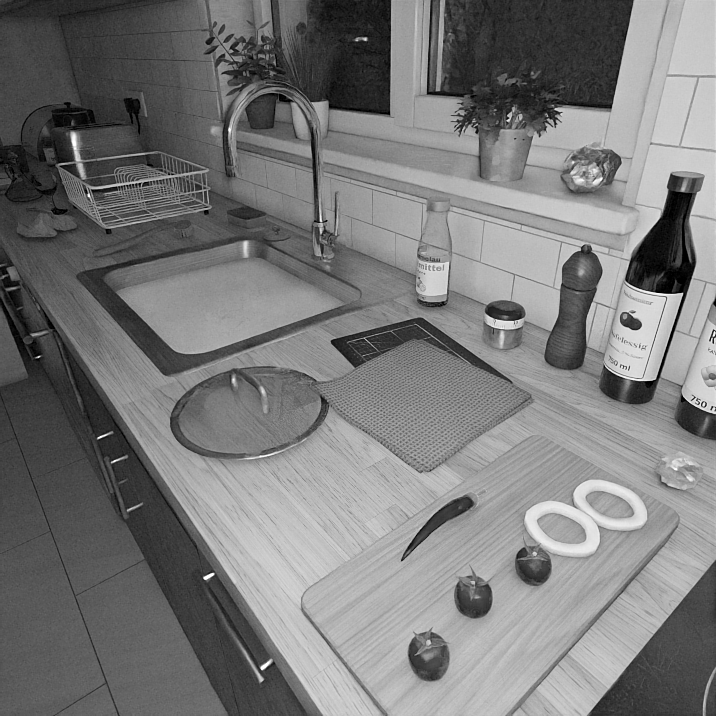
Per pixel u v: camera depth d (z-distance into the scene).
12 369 2.436
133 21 1.801
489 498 0.538
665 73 0.631
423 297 0.947
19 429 2.161
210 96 1.543
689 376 0.635
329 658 0.420
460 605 0.421
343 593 0.449
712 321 0.590
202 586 0.583
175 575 1.059
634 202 0.708
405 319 0.927
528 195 0.788
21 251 1.272
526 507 0.527
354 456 0.623
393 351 0.816
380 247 1.154
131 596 1.496
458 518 0.517
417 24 1.023
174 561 1.000
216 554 0.507
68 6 1.882
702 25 0.584
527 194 0.789
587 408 0.696
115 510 1.605
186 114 1.713
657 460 0.608
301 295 1.123
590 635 0.432
